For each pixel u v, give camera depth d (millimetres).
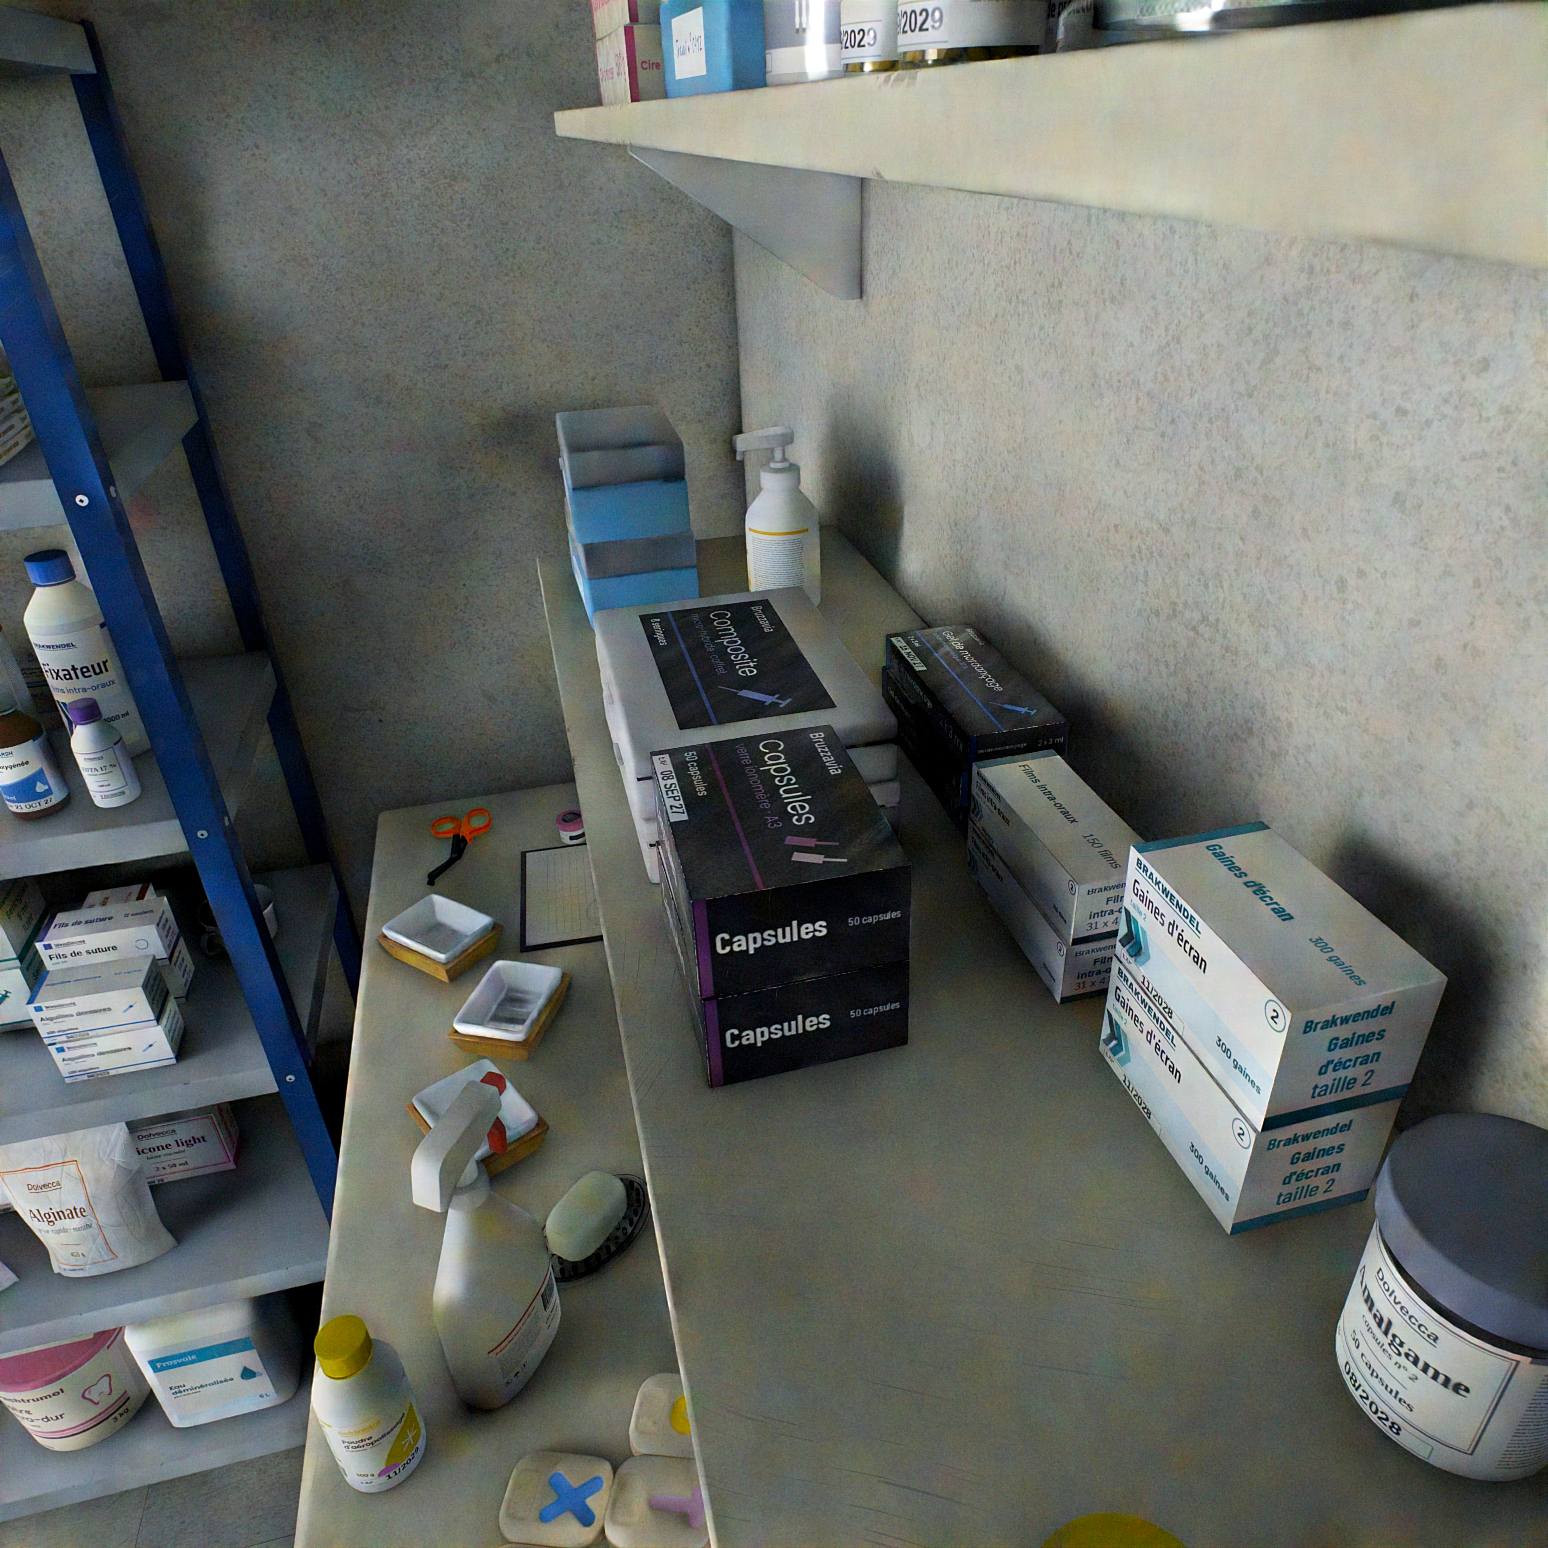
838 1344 397
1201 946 414
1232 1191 419
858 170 232
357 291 1379
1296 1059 380
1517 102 85
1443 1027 441
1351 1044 384
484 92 1311
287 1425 1712
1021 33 267
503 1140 873
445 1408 912
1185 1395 377
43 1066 1379
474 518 1548
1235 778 551
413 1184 801
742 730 615
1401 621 429
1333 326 440
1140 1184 450
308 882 1696
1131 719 642
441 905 1429
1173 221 531
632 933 600
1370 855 466
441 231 1370
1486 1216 326
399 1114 1184
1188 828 600
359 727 1656
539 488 1549
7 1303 1504
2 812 1204
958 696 668
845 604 986
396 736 1677
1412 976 380
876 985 497
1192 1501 348
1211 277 509
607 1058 1244
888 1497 352
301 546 1511
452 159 1336
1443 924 432
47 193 1258
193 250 1318
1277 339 473
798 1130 480
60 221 1274
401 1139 1155
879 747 629
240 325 1367
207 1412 1704
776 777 531
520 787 1769
